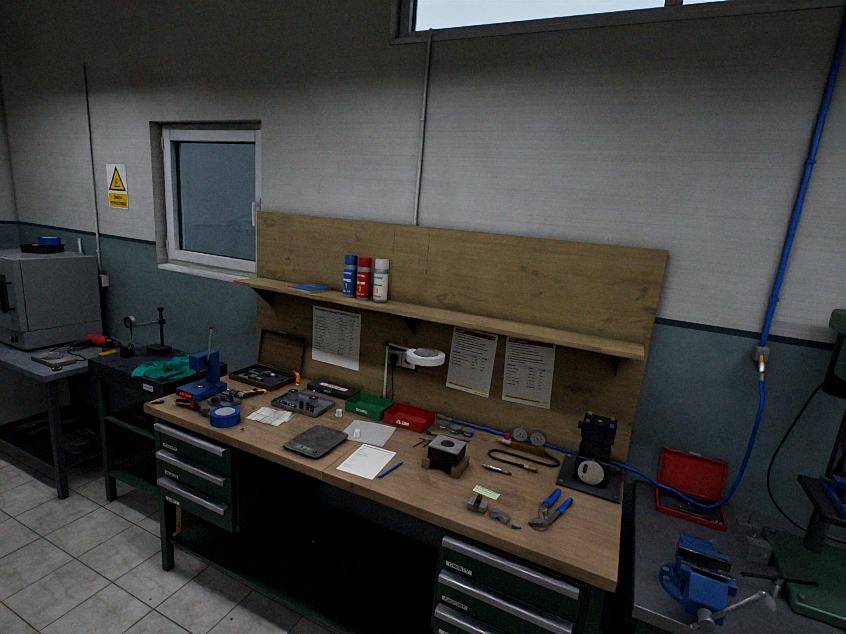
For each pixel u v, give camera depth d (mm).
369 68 2051
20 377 3255
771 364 1593
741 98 1501
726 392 1667
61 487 2670
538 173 1817
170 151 2768
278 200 2404
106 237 3094
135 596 2089
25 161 3354
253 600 2119
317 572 2085
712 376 1678
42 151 3241
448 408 2139
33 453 2815
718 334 1646
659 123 1612
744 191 1541
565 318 1835
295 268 2389
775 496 1658
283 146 2330
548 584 1303
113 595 2084
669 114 1594
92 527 2489
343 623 1840
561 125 1750
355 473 1631
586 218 1769
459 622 1463
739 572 1374
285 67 2242
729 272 1599
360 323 2271
